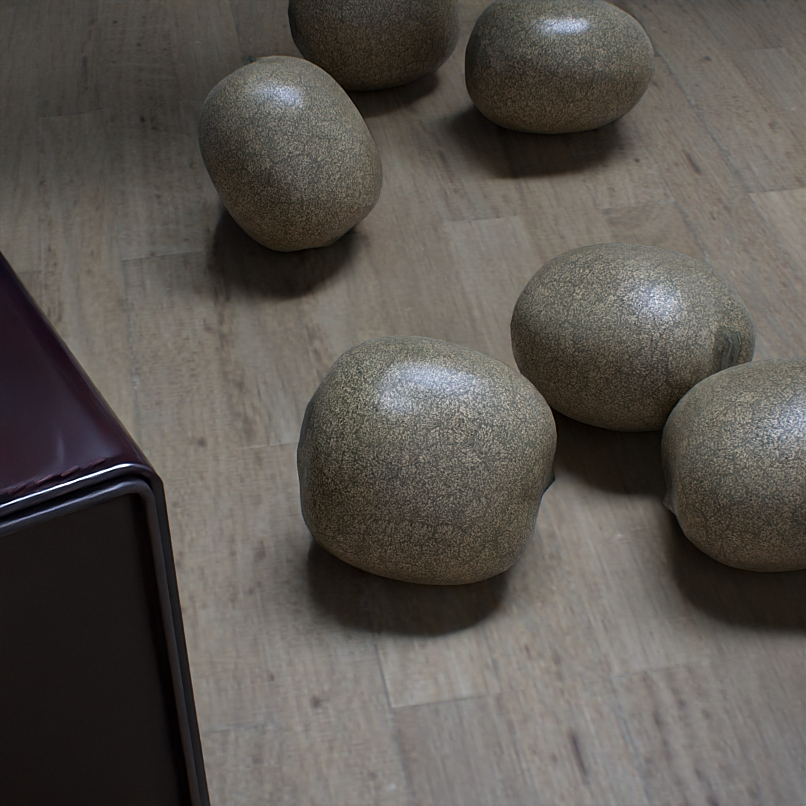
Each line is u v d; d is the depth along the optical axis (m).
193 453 0.410
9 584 0.262
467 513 0.353
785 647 0.358
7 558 0.259
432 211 0.488
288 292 0.460
